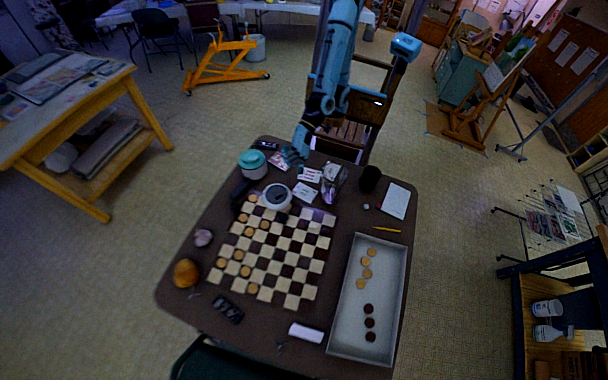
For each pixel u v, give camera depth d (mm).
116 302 907
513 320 1258
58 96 732
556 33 1854
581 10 2206
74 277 894
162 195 1354
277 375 524
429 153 2126
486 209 1836
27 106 653
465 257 1512
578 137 2902
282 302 560
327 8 816
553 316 1007
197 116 1858
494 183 2070
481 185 2010
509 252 1602
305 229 703
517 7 3326
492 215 1807
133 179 1366
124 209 1225
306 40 3268
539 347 945
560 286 1213
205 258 585
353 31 663
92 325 795
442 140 2304
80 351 701
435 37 4270
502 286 1409
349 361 499
